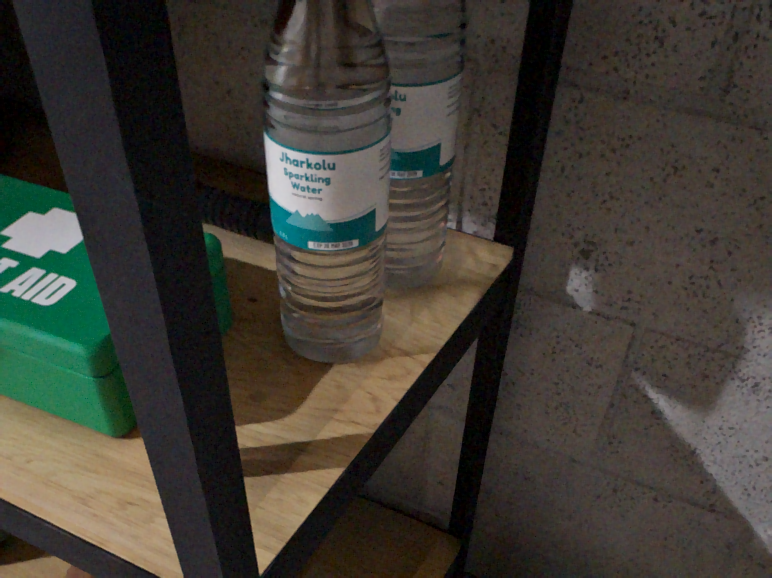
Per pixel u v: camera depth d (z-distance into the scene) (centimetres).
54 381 58.4
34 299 57.6
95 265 32.1
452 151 64.5
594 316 79.8
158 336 33.4
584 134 67.9
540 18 62.2
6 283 58.9
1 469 59.0
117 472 58.8
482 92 70.2
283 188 55.2
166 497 43.4
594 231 73.5
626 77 63.3
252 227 75.4
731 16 57.4
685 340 77.2
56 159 87.7
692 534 93.8
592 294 78.2
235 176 85.4
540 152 68.7
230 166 86.7
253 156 86.7
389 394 64.0
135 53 25.7
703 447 84.6
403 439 107.4
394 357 66.9
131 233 29.7
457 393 96.4
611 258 74.6
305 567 110.7
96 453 60.0
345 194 54.4
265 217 74.8
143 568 53.6
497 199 76.1
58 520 56.0
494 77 68.3
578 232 74.4
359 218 56.3
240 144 86.4
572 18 62.3
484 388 92.1
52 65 25.9
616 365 82.5
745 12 57.0
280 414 62.6
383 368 66.0
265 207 75.1
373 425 61.8
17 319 56.3
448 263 75.3
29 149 89.1
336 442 60.7
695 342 76.9
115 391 57.5
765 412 78.1
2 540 113.2
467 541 112.7
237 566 48.3
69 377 57.1
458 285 73.1
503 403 93.9
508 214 75.2
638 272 74.2
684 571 98.7
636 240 72.2
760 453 81.7
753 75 59.0
